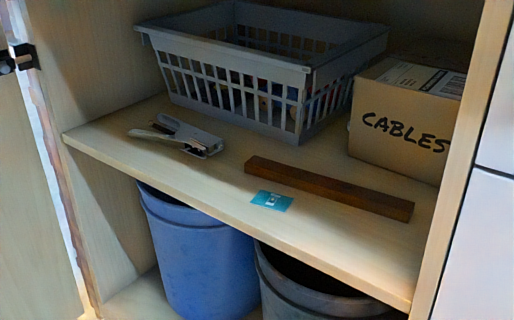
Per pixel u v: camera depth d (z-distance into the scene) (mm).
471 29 799
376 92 628
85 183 837
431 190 625
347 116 825
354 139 681
